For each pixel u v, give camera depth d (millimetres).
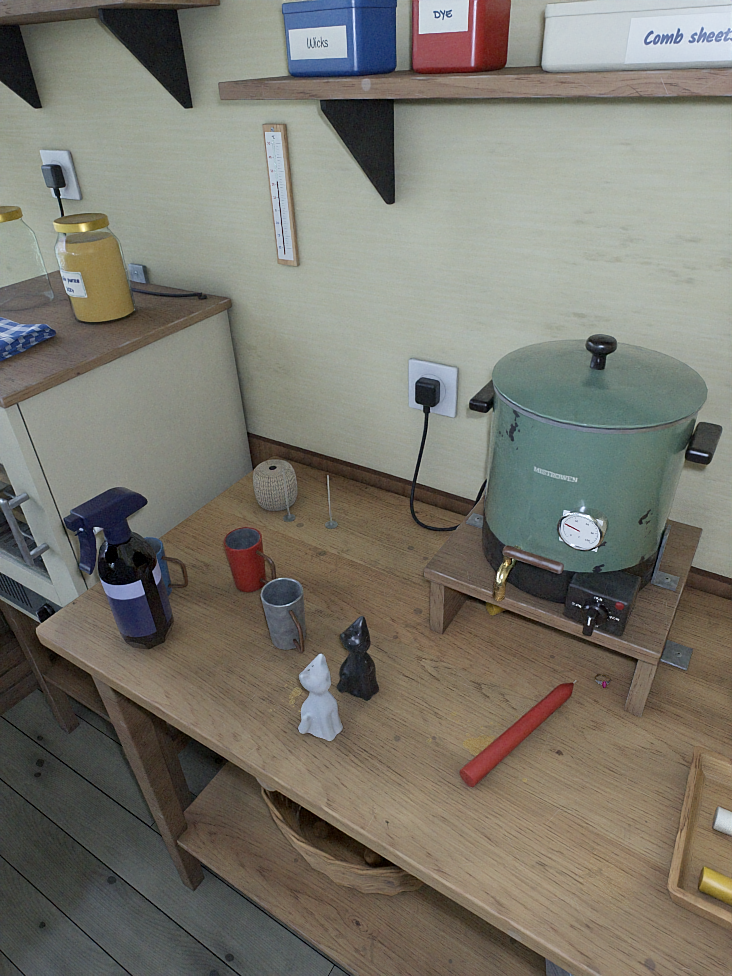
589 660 840
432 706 792
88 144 1166
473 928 1108
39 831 1486
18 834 1482
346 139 776
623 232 767
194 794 1544
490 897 613
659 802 681
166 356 1083
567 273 825
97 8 841
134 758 1101
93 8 838
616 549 693
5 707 1754
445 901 1144
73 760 1633
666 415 614
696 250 735
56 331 1052
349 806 692
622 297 803
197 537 1090
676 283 763
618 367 684
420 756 737
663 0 512
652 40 529
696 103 670
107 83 1073
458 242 883
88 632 920
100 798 1546
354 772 724
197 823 1280
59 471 970
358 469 1207
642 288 786
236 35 907
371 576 991
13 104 1219
